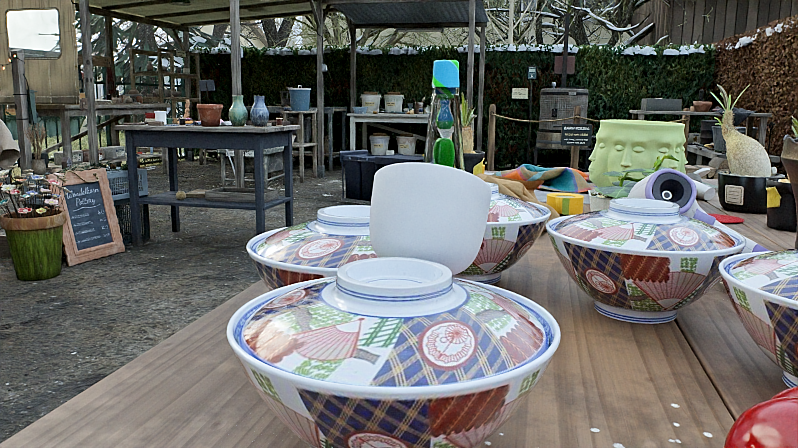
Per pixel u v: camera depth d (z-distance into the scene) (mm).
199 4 7529
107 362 2192
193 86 9414
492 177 793
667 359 395
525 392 237
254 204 3816
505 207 525
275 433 302
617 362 390
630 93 8063
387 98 8260
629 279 428
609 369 380
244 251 3842
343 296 261
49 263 3173
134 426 306
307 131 7482
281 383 221
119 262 3541
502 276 583
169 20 8712
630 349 411
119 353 2273
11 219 3041
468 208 309
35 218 3065
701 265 414
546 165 7991
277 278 375
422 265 291
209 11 8013
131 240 4000
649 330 446
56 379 2049
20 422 1768
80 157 6454
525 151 8484
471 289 284
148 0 7221
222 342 415
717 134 5666
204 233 4342
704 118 7935
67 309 2736
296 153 8496
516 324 258
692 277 419
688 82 7947
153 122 3791
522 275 587
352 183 5710
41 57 6401
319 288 282
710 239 430
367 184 5560
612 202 474
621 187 620
